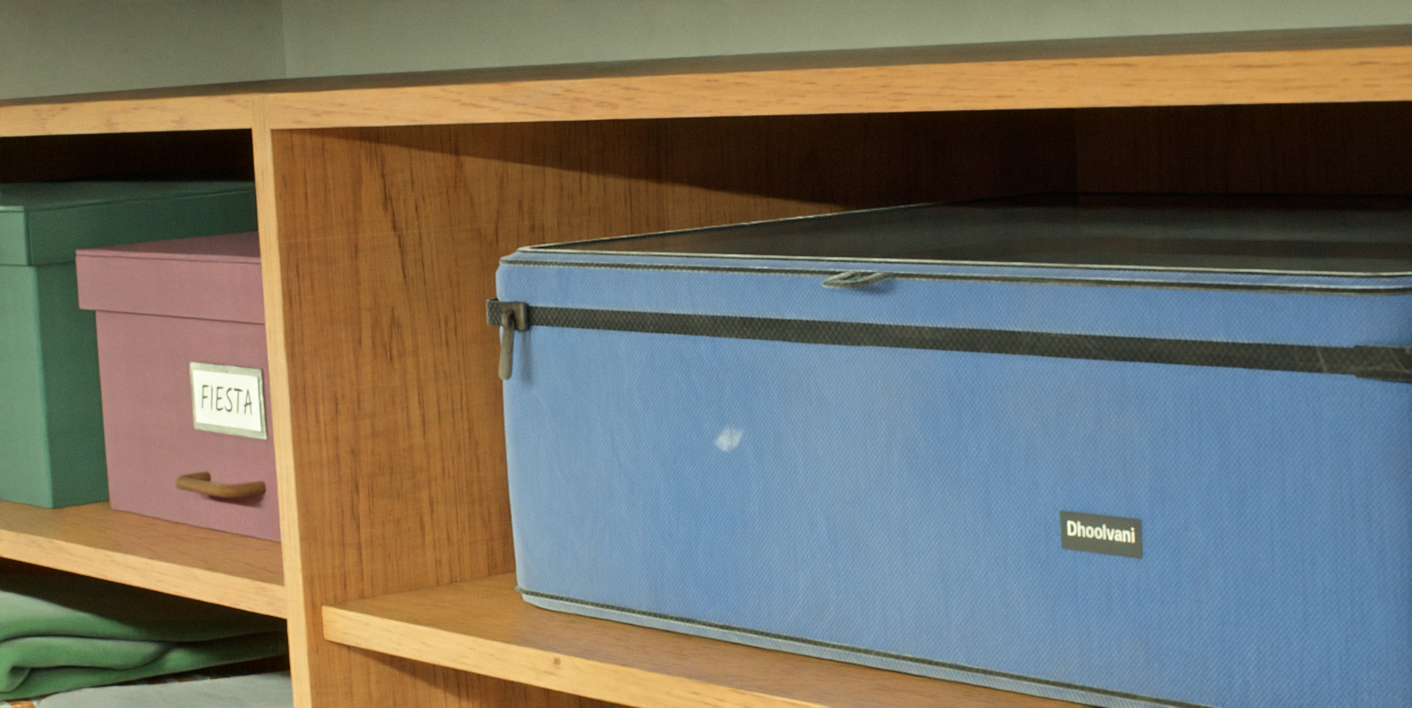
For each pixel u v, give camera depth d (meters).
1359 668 1.176
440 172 1.707
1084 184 1.979
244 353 1.904
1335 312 1.169
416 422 1.703
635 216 1.784
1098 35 1.970
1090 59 1.170
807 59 1.656
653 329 1.506
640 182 1.785
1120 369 1.262
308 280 1.661
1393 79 1.055
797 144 1.850
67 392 2.102
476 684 1.730
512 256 1.607
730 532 1.475
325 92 1.598
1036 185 1.963
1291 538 1.197
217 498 1.952
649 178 1.789
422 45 2.577
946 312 1.341
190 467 1.978
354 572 1.682
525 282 1.586
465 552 1.723
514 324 1.584
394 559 1.697
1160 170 1.925
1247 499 1.214
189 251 1.962
